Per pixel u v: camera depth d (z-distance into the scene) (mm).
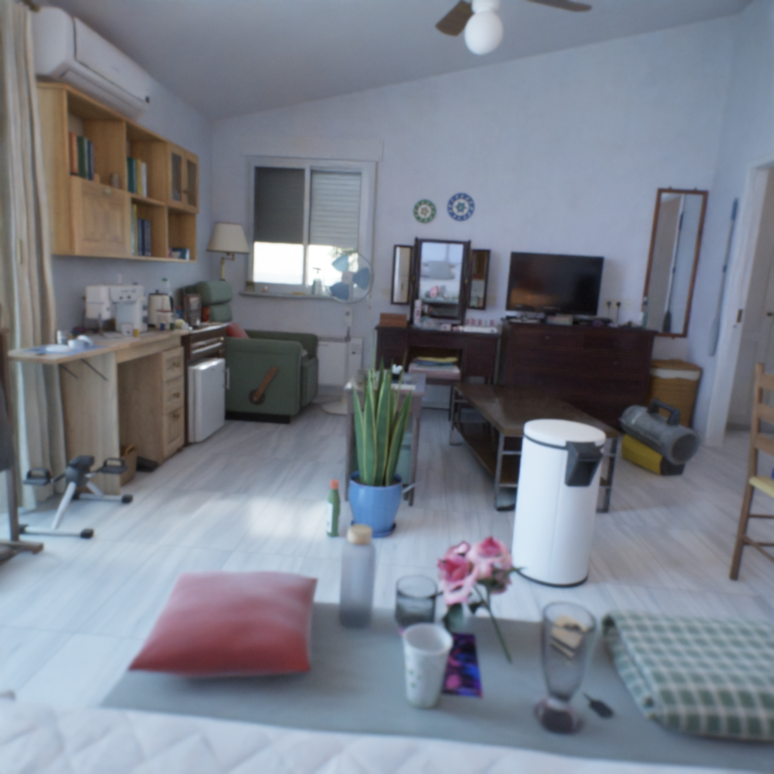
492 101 4622
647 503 3152
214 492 2952
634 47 4484
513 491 3215
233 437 3927
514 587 2199
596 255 4780
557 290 4610
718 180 4532
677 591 2240
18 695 1515
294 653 968
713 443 4412
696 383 4562
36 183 2482
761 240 4670
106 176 3086
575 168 4670
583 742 893
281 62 3854
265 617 1017
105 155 3067
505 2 3534
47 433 2677
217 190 4891
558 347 4469
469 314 4936
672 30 4445
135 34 3160
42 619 1838
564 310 4635
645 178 4648
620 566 2415
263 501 2874
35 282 2522
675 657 1006
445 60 4319
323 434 4127
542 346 4475
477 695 980
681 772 737
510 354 4503
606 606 2104
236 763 717
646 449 3722
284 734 761
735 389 4895
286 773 707
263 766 715
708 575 2382
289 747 741
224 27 3251
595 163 4653
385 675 1018
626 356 4445
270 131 4777
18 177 2370
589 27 4156
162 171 3542
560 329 4443
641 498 3222
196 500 2839
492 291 4889
